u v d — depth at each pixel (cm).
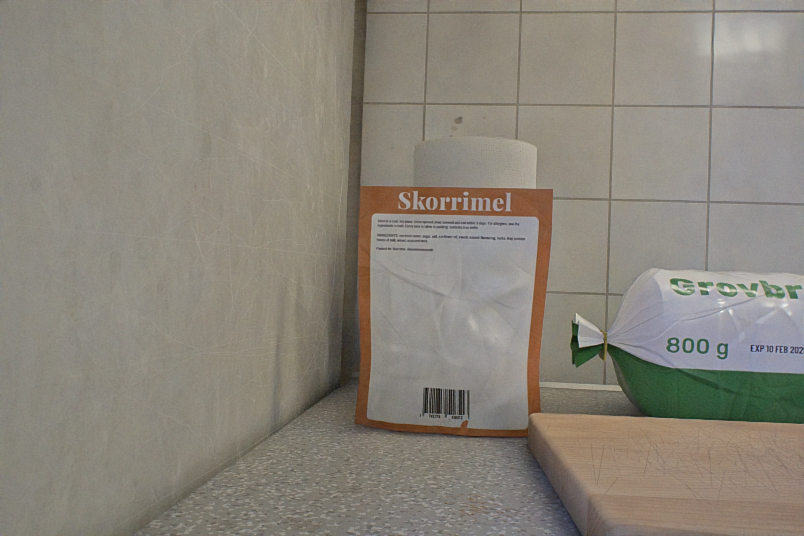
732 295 54.0
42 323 23.3
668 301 54.0
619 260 73.6
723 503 27.8
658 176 73.4
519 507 33.4
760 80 72.6
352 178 77.8
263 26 45.1
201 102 35.7
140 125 29.5
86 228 25.7
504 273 49.5
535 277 49.7
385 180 76.4
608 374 73.5
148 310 30.8
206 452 38.0
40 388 23.3
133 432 29.8
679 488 29.7
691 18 73.5
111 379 27.9
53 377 24.0
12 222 21.7
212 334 38.3
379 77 76.8
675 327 53.2
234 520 30.1
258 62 44.4
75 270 25.1
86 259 25.8
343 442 45.4
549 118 74.7
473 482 37.3
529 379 49.2
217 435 39.6
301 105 55.1
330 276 68.0
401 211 51.2
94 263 26.3
